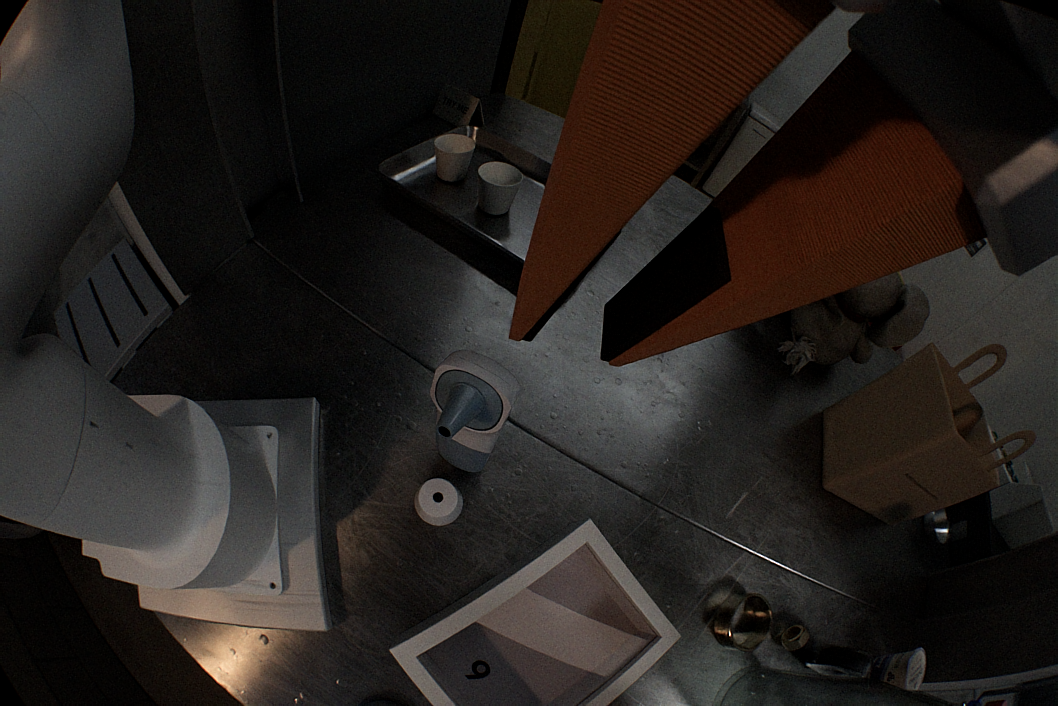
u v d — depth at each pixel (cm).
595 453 31.8
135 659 40.1
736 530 31.2
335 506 23.6
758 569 29.5
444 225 40.9
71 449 5.1
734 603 25.6
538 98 123.7
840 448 36.5
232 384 25.1
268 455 22.0
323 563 21.0
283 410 24.5
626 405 35.2
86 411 6.3
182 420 15.2
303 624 17.3
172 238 22.2
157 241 20.6
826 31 158.1
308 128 35.5
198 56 14.0
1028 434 15.0
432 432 28.9
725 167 244.0
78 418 5.7
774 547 31.1
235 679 13.5
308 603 18.3
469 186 45.7
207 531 13.0
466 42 49.5
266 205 36.8
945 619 23.4
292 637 17.4
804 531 32.9
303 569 19.4
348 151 45.0
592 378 35.7
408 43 39.5
